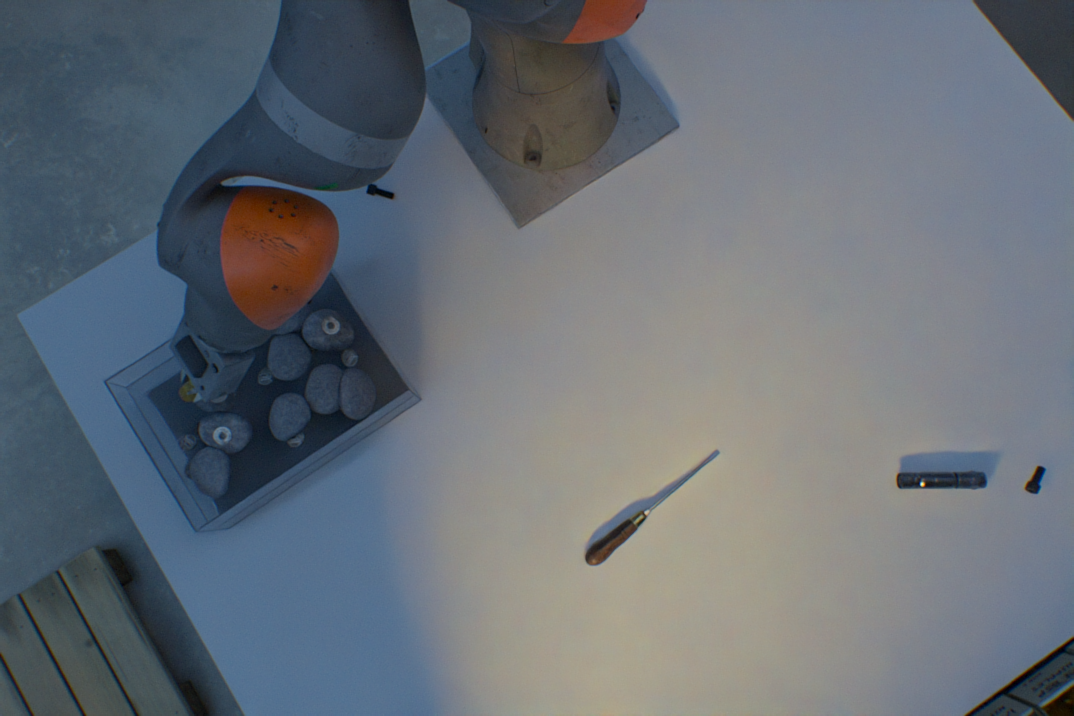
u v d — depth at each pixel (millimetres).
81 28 2271
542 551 1285
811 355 1330
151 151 2208
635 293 1351
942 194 1371
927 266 1351
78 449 2079
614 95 1364
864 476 1297
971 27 1420
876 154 1385
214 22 2268
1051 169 1376
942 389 1318
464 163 1393
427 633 1267
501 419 1320
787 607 1266
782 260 1357
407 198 1384
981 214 1365
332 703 1253
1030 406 1311
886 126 1392
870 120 1395
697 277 1354
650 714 1243
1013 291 1342
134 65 2250
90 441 1324
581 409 1321
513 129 1307
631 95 1397
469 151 1384
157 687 1893
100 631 1915
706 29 1427
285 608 1277
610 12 970
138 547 2037
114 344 1350
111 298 1363
